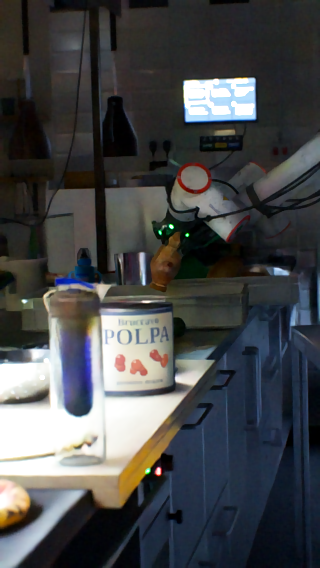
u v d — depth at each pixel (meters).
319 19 6.543
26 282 4.249
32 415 2.170
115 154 5.363
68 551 2.276
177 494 2.699
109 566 1.703
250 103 6.575
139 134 6.720
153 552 2.394
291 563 4.632
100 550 2.267
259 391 4.192
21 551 1.431
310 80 6.573
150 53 6.679
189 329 3.573
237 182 3.429
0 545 1.458
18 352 2.421
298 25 6.560
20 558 1.404
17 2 6.758
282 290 4.195
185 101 6.621
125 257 4.101
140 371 2.326
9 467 1.769
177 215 3.139
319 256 6.621
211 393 3.300
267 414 5.047
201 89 6.605
